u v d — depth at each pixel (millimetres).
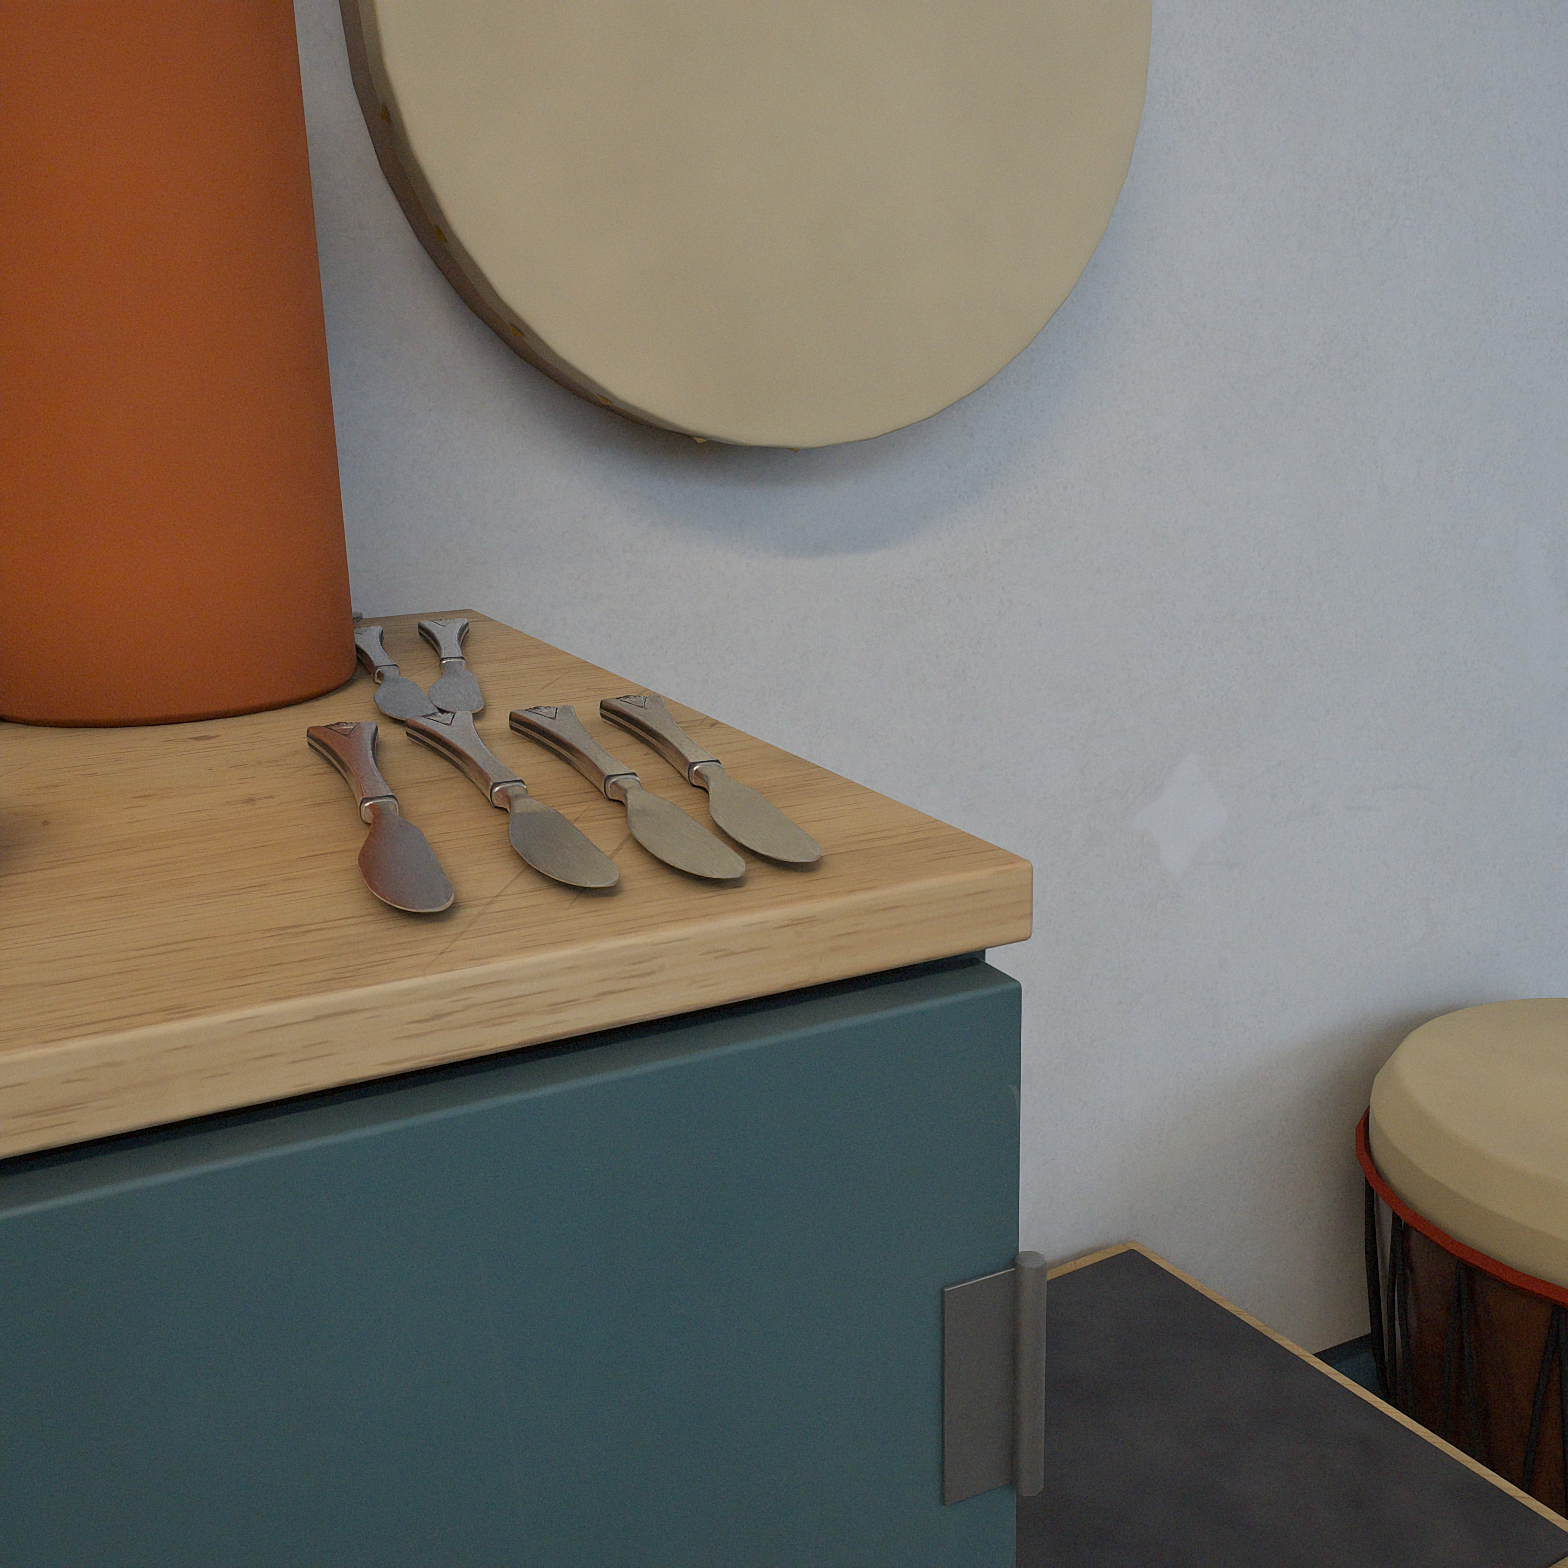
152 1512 273
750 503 744
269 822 378
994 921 336
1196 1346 825
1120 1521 705
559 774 415
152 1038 264
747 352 667
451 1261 288
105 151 441
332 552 516
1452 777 990
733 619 753
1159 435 838
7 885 337
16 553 467
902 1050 322
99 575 466
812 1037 312
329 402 517
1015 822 851
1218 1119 965
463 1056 290
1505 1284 806
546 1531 309
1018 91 696
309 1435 283
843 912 319
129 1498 271
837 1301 329
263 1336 275
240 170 464
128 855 356
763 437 679
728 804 370
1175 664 875
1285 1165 999
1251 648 897
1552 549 985
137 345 454
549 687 524
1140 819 888
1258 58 815
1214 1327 840
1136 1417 772
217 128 456
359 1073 281
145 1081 265
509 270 617
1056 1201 921
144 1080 265
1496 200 905
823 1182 321
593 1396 307
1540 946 1061
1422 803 984
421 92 589
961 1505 356
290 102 484
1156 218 808
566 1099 291
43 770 432
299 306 490
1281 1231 1010
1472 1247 814
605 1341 306
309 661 505
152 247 451
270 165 474
